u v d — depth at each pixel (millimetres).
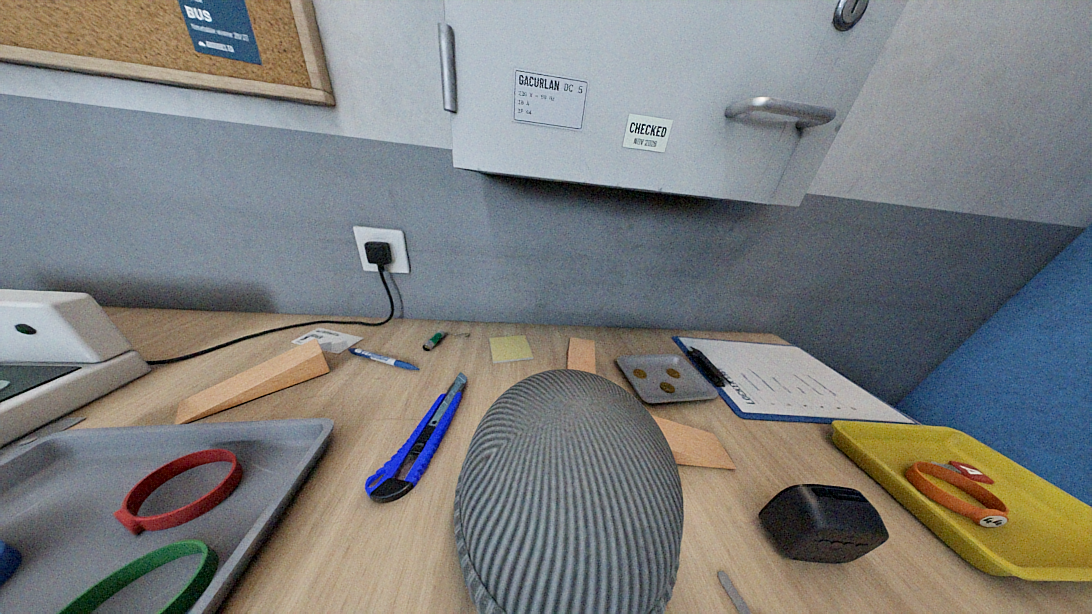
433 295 519
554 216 466
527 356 456
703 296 579
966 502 273
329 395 342
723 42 239
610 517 138
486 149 263
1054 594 228
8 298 265
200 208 412
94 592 166
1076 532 275
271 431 268
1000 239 577
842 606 207
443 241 470
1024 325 649
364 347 438
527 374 418
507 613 150
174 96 347
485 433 188
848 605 208
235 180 398
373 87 361
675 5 224
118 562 186
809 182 308
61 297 277
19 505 209
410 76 359
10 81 327
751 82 256
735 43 240
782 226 515
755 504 271
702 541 237
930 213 530
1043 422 620
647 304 576
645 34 232
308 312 513
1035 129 469
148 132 362
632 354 501
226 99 353
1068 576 217
